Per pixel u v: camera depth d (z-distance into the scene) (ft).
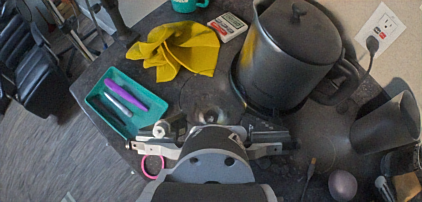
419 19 0.386
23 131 3.864
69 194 3.330
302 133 1.102
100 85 1.177
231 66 1.196
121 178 3.628
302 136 1.095
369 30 0.752
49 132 3.931
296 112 1.080
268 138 0.562
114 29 4.565
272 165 1.028
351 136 1.063
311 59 0.639
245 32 1.413
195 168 0.351
